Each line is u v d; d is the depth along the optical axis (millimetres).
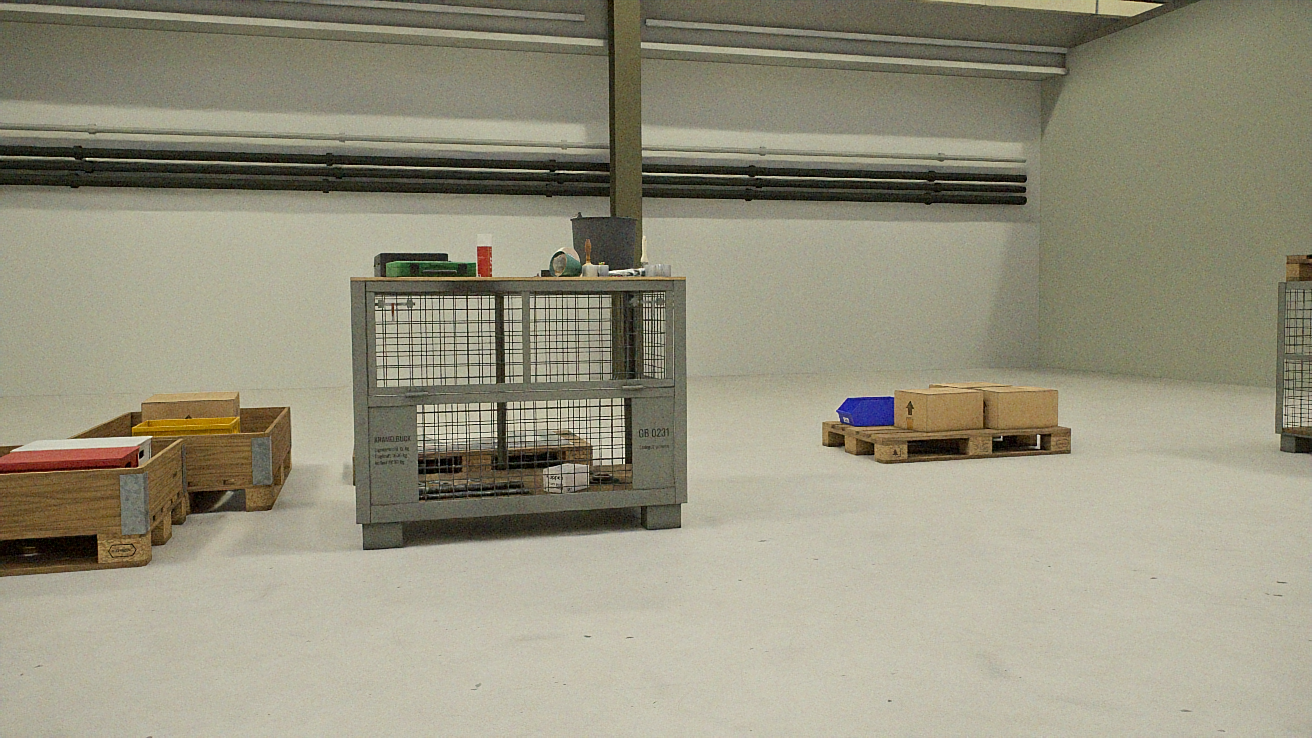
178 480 4109
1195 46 10863
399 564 3498
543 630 2777
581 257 4427
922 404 5758
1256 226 10167
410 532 3989
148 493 3553
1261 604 2954
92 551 3725
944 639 2674
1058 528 3957
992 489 4784
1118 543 3706
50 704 2289
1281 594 3052
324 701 2293
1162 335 11413
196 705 2276
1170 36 11198
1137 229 11748
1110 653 2557
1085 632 2720
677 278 3950
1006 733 2091
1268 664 2471
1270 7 9951
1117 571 3325
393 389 3685
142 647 2668
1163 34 11296
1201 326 10872
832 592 3115
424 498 3941
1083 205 12629
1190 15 10919
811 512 4299
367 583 3263
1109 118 12150
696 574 3335
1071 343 12906
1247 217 10269
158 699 2313
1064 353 13042
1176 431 6806
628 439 4789
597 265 3993
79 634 2779
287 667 2510
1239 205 10360
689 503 4515
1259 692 2296
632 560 3524
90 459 3483
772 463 5612
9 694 2351
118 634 2776
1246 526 3962
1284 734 2074
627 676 2429
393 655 2590
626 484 4237
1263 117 10058
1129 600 3005
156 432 4464
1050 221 13250
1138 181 11715
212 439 4364
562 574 3350
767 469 5412
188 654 2611
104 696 2334
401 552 3668
